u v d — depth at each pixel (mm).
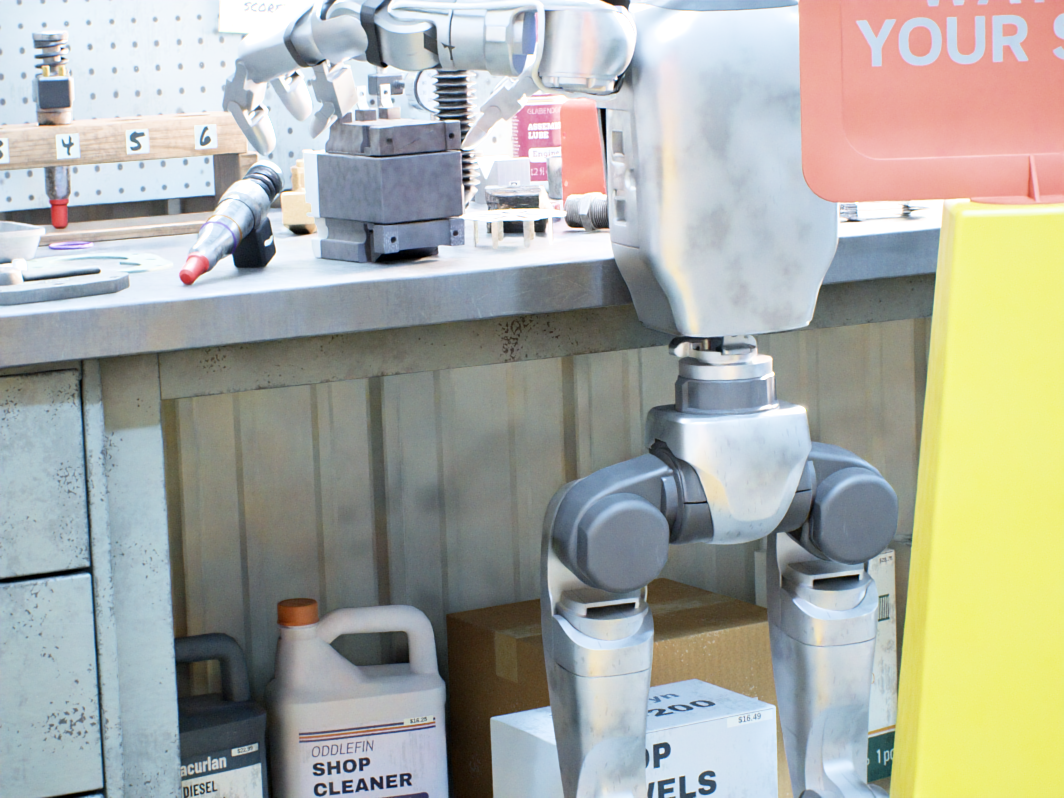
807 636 2863
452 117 3222
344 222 2867
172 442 3462
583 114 3166
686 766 3153
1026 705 1678
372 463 3588
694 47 2664
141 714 2711
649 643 2797
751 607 3481
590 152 3166
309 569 3570
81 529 2640
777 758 3436
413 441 3611
